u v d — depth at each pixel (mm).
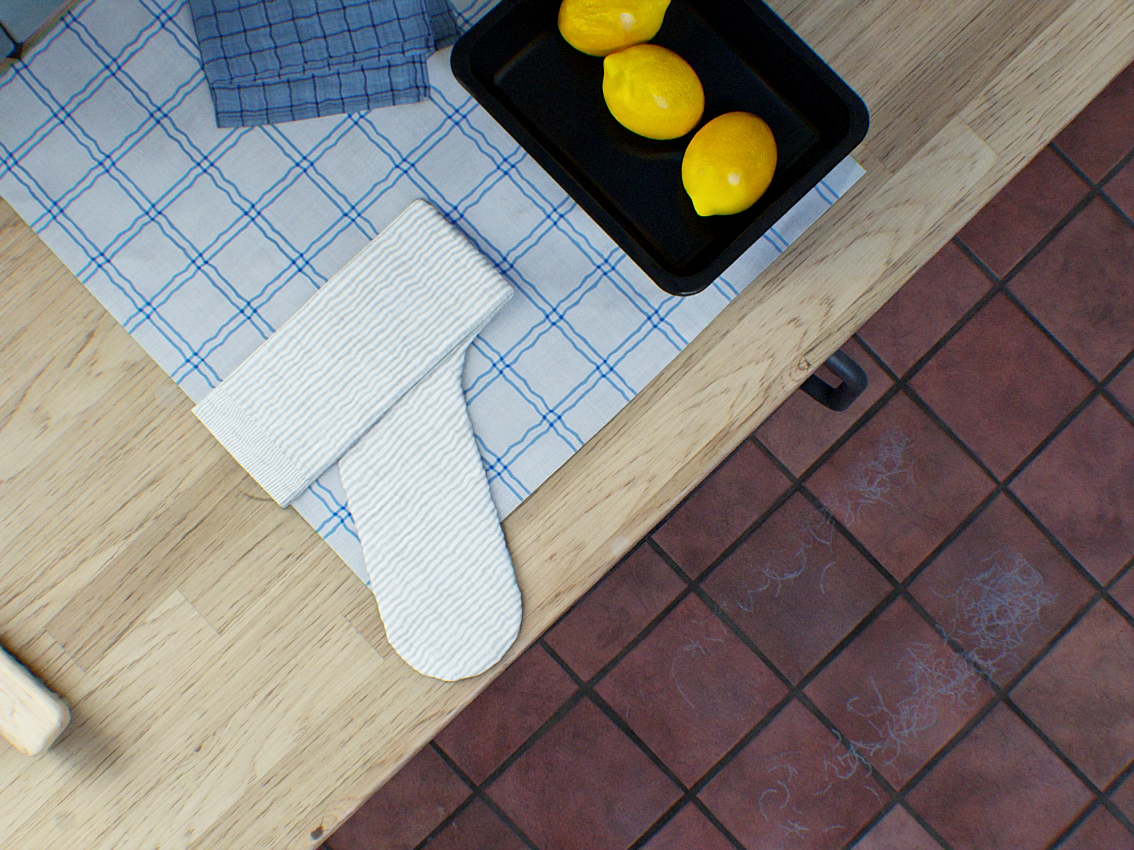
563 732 2287
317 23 1441
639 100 1386
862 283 1427
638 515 1405
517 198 1433
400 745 1384
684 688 2294
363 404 1406
